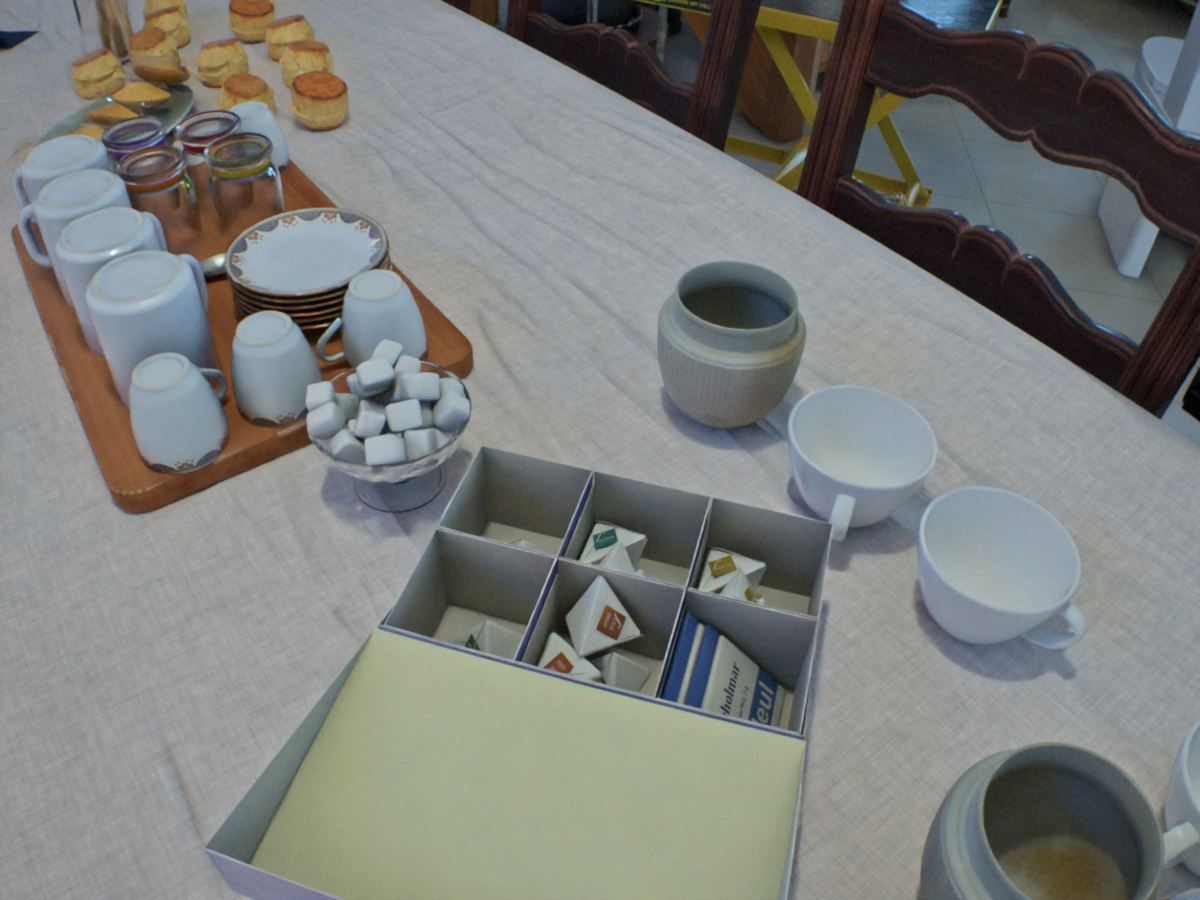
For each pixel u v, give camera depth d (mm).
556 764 412
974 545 576
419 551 591
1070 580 516
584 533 557
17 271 811
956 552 577
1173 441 649
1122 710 515
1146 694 522
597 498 563
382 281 661
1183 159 695
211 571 573
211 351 655
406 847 381
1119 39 3665
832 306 778
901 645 548
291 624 547
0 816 447
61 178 710
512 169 953
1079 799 417
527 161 964
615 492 555
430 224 874
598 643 491
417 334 672
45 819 449
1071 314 817
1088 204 2542
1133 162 732
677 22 3323
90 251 631
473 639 515
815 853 455
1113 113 736
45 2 1385
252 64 1160
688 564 580
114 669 518
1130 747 497
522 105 1045
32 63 1187
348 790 398
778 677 517
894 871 448
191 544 588
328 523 605
